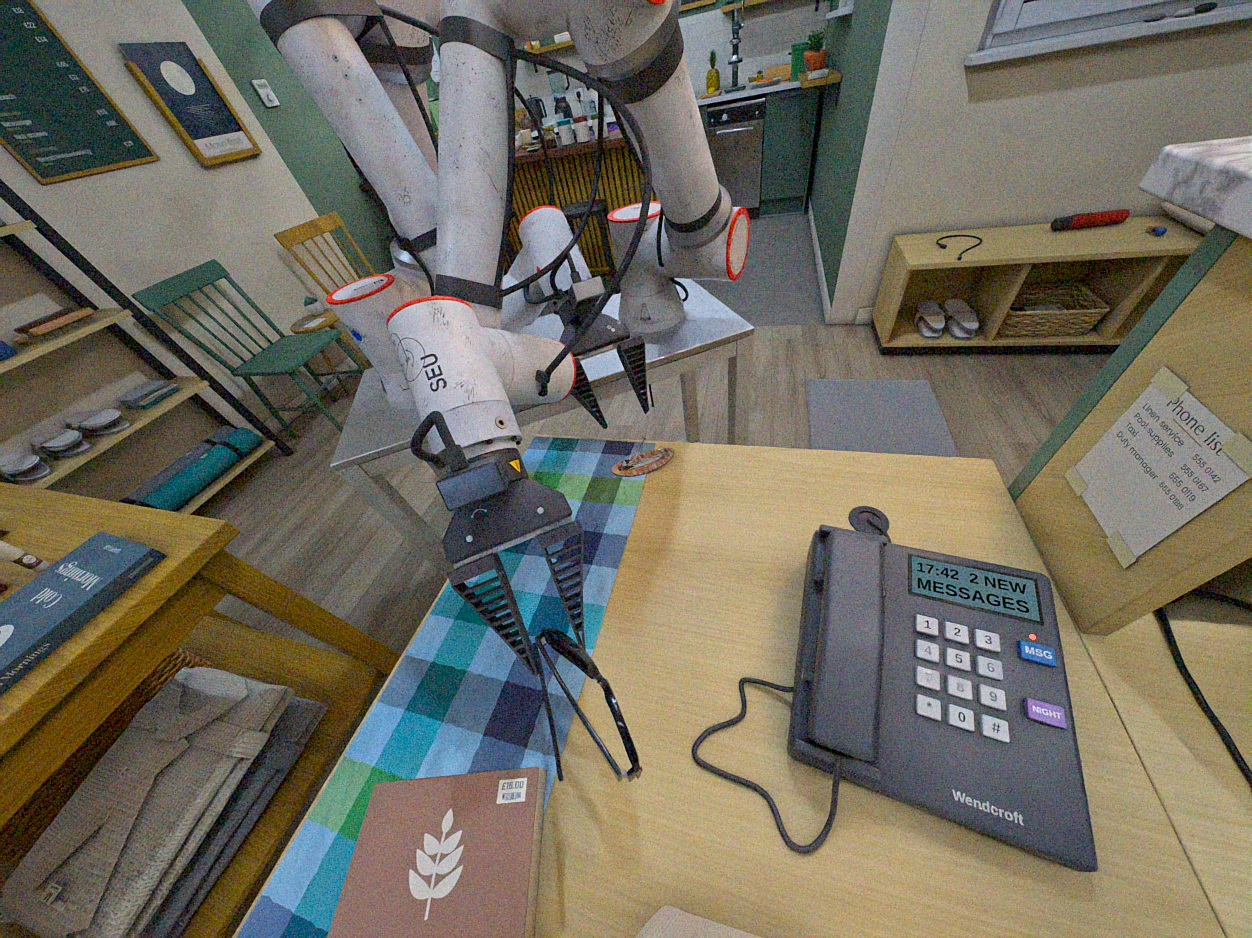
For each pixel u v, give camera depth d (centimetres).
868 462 53.1
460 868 29.6
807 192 369.3
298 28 39.6
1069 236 153.8
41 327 137.9
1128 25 125.5
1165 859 26.0
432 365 33.2
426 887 29.1
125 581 53.0
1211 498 26.1
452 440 28.0
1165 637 34.4
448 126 41.0
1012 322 168.6
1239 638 33.5
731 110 312.7
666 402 193.2
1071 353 171.3
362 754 38.1
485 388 34.6
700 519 51.0
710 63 329.7
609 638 42.2
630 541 50.4
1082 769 29.6
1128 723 30.9
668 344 79.3
